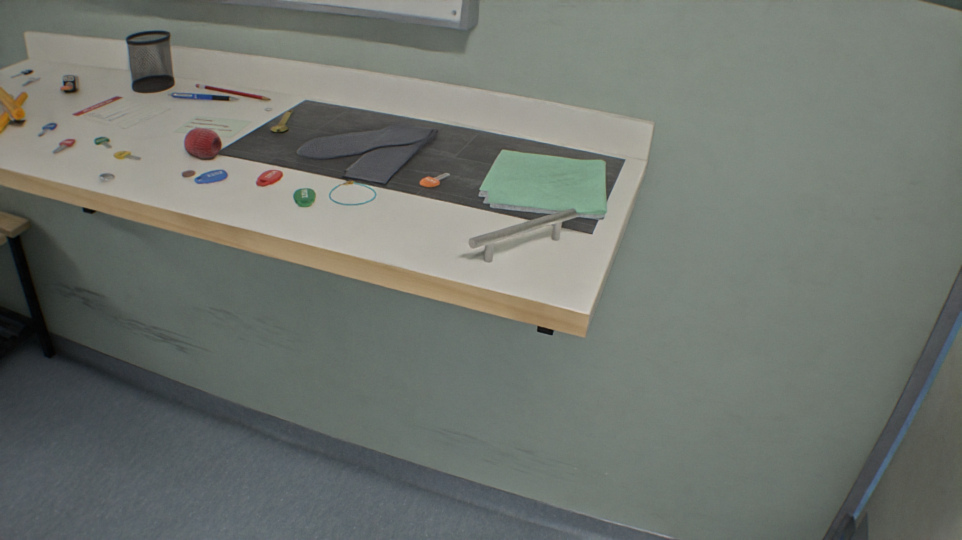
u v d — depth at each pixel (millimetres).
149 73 1209
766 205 1087
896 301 1088
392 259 807
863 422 1219
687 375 1293
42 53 1389
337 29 1170
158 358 1795
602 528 1567
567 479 1525
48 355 1917
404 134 1083
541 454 1511
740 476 1372
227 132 1085
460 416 1530
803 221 1079
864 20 902
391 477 1692
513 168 1011
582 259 837
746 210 1102
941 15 860
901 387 1159
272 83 1246
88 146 1022
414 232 862
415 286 801
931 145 951
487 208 922
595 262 834
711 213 1125
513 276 796
